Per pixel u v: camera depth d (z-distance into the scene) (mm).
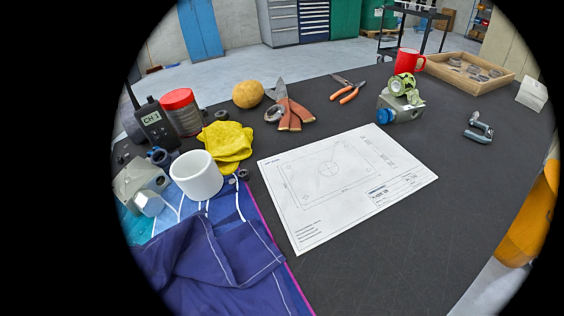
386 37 4765
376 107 557
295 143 436
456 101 616
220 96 2270
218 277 227
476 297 875
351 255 269
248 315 208
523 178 381
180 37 3096
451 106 589
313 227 296
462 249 275
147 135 351
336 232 292
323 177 368
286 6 3261
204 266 232
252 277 237
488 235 291
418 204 332
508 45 2730
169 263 215
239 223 295
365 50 3781
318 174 373
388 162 402
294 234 287
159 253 209
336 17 3920
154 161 318
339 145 435
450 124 515
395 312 219
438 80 737
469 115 557
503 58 2905
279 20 3379
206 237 265
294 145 431
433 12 2191
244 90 484
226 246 258
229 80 2608
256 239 276
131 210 270
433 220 311
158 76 2834
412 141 455
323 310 220
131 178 294
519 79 2792
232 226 290
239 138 415
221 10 3233
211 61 3225
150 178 298
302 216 308
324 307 222
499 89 732
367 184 359
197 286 225
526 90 621
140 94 2389
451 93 658
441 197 344
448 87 694
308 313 216
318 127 482
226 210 309
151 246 208
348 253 271
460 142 460
